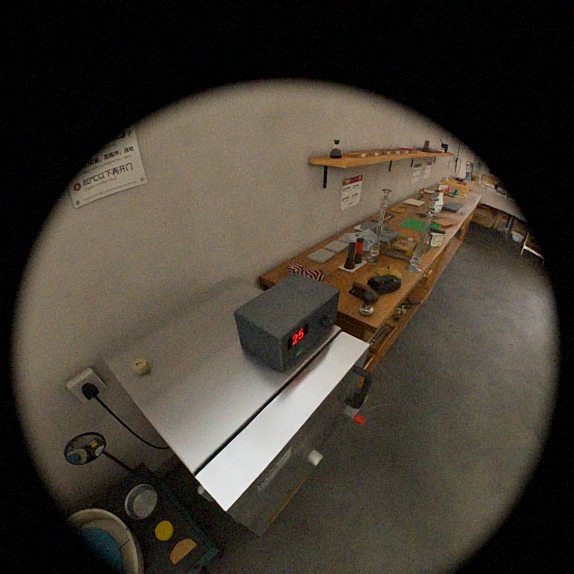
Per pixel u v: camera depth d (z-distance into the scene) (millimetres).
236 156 757
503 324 2061
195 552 721
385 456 1314
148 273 732
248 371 541
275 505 639
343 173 1249
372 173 1480
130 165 538
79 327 637
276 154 872
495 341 1908
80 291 599
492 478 1172
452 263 2895
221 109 626
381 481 1223
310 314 504
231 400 490
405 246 1250
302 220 1185
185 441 431
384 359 1811
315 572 960
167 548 725
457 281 2586
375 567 957
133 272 694
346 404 739
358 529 1075
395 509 1124
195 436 438
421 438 1373
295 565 983
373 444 1366
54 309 562
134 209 610
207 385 518
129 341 625
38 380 593
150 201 632
